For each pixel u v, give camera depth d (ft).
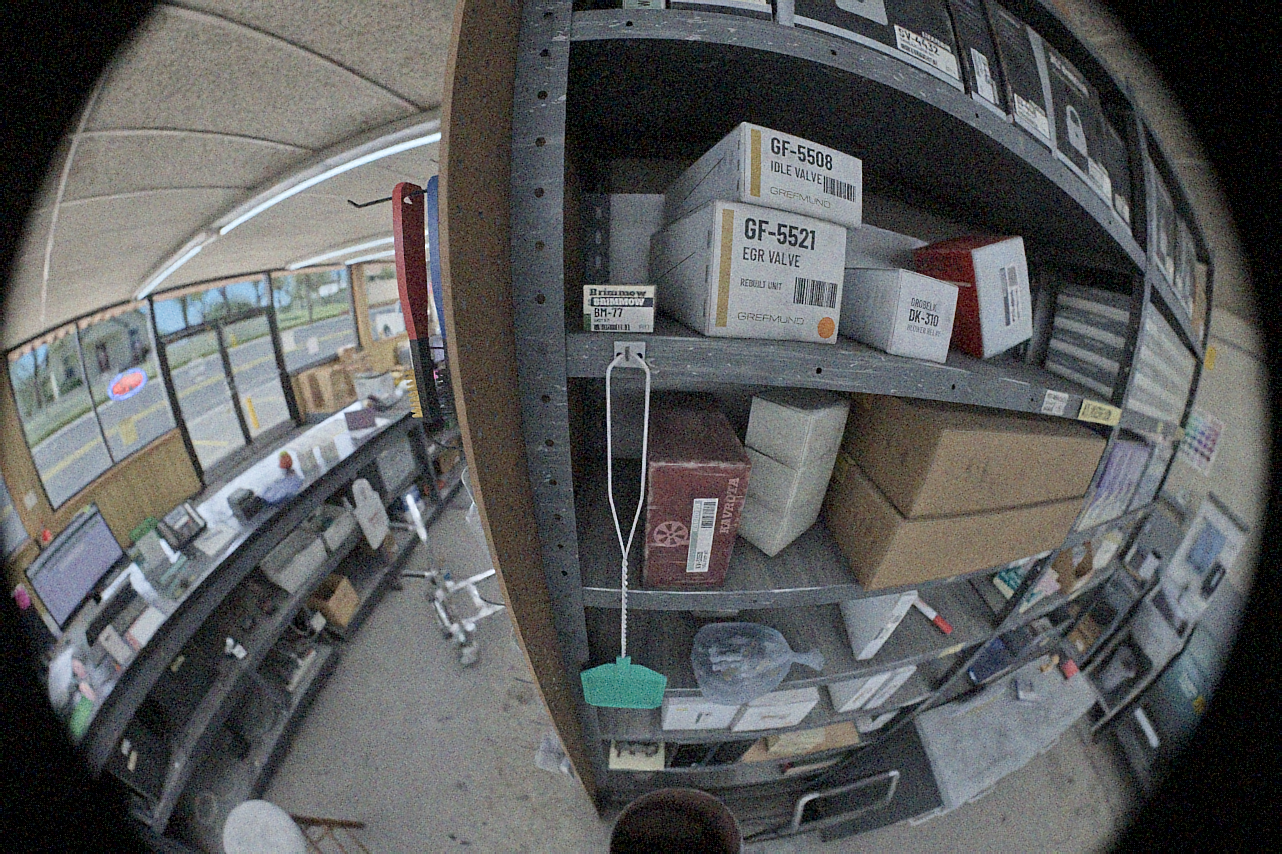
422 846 2.172
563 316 0.789
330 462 5.341
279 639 4.293
